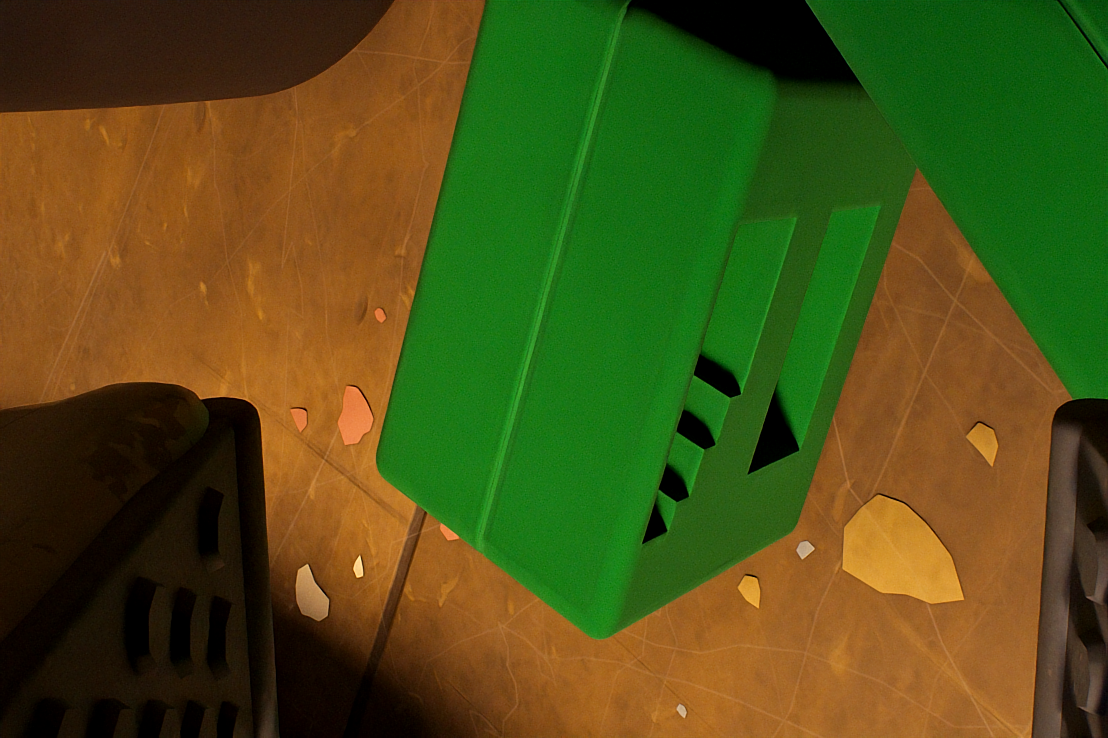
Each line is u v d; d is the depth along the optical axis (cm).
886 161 16.4
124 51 17.5
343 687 23.7
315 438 23.6
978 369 17.4
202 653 6.0
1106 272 11.7
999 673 17.6
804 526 18.9
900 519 18.1
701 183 13.6
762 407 16.0
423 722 22.8
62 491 5.6
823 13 12.8
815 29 17.1
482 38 14.8
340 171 22.7
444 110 21.5
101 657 5.1
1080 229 11.7
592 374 14.5
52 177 26.6
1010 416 17.2
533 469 15.0
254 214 23.9
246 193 23.9
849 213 17.0
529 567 15.1
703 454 15.1
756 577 19.3
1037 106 11.8
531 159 14.6
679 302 13.8
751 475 16.5
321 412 23.4
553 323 14.7
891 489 18.1
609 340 14.3
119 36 17.2
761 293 15.1
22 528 5.2
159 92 19.3
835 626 18.7
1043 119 11.8
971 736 17.9
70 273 26.6
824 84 14.2
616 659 20.7
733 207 13.5
